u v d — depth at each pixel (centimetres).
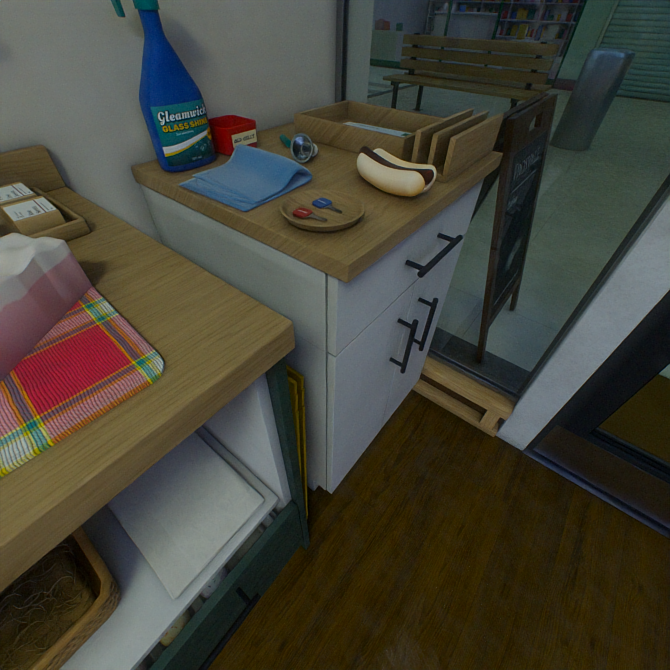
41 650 49.2
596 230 236.5
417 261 64.4
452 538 98.5
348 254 41.0
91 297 33.7
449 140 58.5
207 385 26.8
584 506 105.5
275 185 53.4
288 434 48.5
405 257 58.4
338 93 91.8
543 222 243.8
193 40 60.0
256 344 30.0
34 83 47.1
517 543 97.9
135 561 59.3
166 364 28.2
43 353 28.4
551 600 88.6
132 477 24.5
